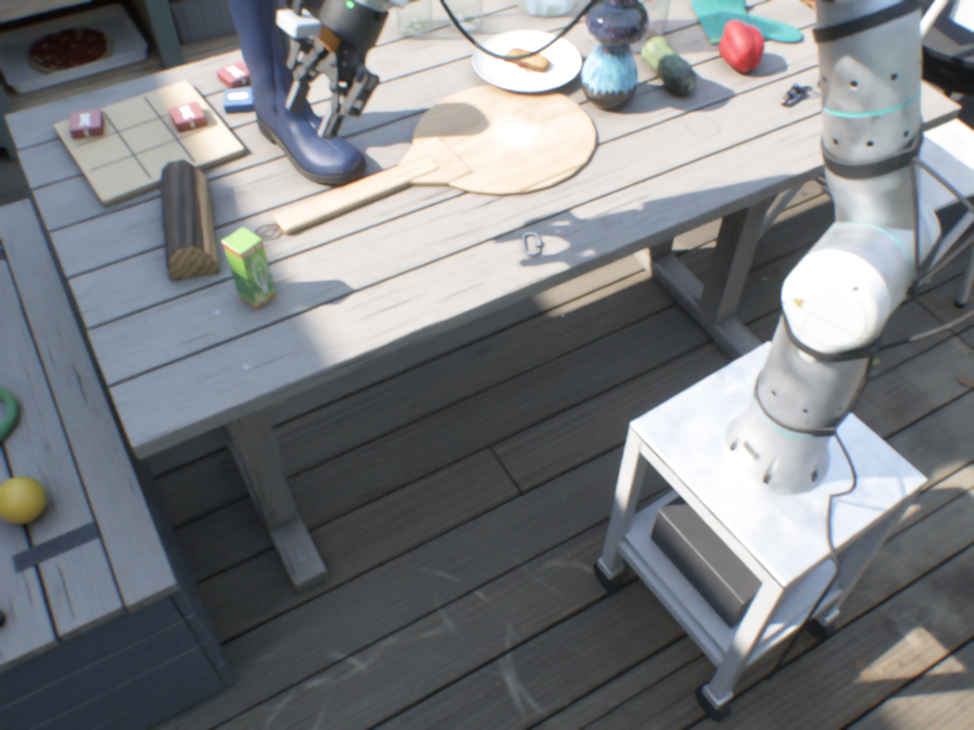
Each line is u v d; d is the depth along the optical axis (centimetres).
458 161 147.3
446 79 164.1
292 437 203.6
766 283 237.4
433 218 140.0
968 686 170.0
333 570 183.0
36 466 144.3
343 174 142.7
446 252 135.2
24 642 125.9
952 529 191.5
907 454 203.5
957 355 222.5
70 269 131.6
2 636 126.4
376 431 205.0
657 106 159.9
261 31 134.0
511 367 217.7
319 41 109.2
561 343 222.8
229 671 162.3
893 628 177.1
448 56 168.9
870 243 104.3
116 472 143.9
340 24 105.2
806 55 171.2
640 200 143.6
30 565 133.2
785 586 123.8
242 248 119.3
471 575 182.8
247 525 189.2
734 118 158.0
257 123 151.9
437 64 167.3
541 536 188.8
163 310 126.8
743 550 128.7
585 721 164.8
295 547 181.1
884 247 104.3
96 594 130.7
